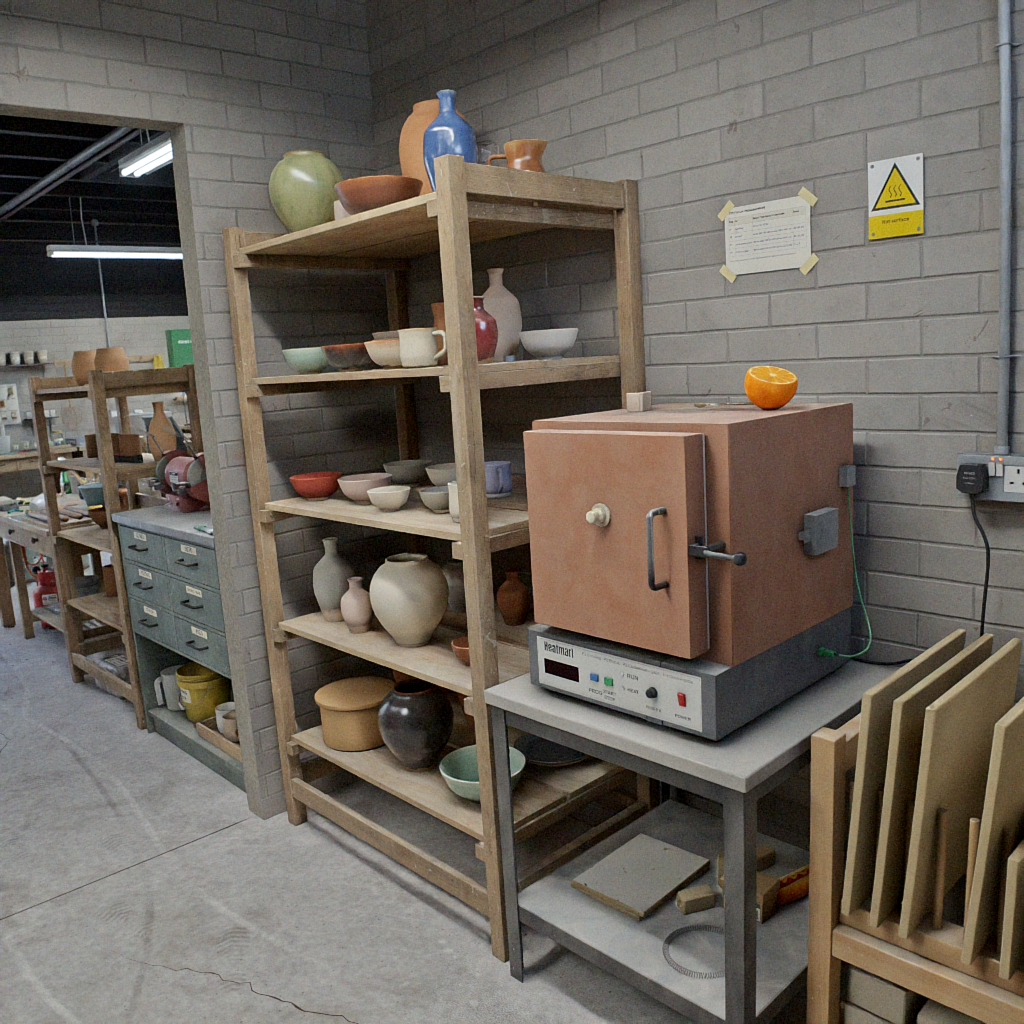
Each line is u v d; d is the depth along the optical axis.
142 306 8.728
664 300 2.161
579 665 1.747
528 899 1.974
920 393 1.751
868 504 1.868
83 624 4.588
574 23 2.216
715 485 1.512
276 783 2.819
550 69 2.298
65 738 3.528
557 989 1.960
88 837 2.737
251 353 2.523
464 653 2.135
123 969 2.098
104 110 2.293
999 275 1.589
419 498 2.503
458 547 1.932
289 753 2.694
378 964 2.080
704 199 2.034
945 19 1.596
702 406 1.874
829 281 1.850
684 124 2.038
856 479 1.879
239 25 2.526
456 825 2.141
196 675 3.489
